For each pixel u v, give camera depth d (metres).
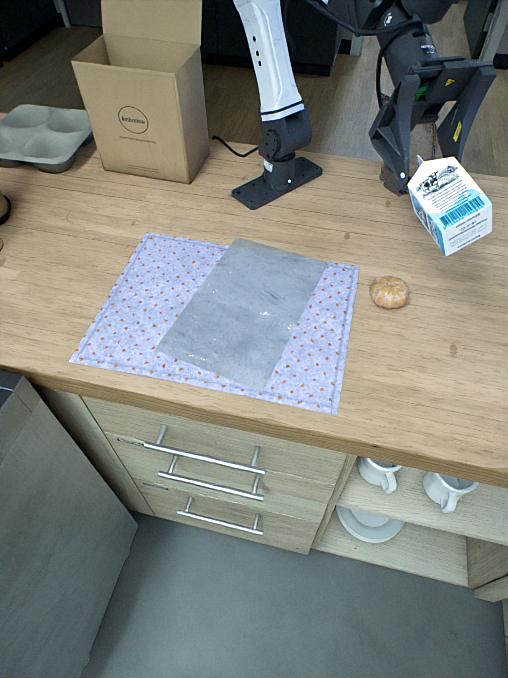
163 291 0.747
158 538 1.333
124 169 0.946
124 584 1.260
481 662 1.154
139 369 0.653
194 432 0.740
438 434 0.594
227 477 0.874
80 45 3.550
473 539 1.176
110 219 0.865
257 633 1.190
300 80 3.182
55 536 0.805
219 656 1.160
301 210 0.883
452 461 0.573
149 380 0.644
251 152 0.964
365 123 2.818
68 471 0.808
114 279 0.767
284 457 0.734
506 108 2.940
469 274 0.776
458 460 0.573
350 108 2.935
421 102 0.543
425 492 0.946
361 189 0.925
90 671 1.141
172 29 0.833
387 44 0.547
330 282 0.760
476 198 0.505
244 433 0.697
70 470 0.814
